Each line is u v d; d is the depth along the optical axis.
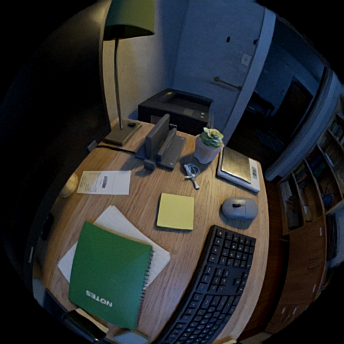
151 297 0.134
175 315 0.105
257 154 1.774
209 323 0.084
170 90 0.723
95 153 0.314
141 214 0.237
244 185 0.313
